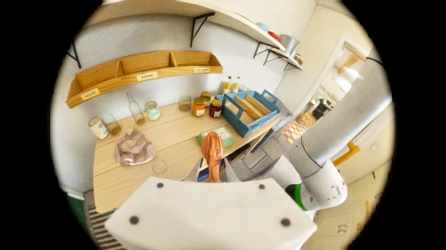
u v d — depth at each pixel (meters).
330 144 0.160
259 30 0.323
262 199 0.058
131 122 0.426
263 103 0.866
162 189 0.062
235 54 0.604
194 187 0.072
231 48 0.549
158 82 0.454
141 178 0.280
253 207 0.052
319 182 0.191
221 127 0.462
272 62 0.899
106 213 0.376
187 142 0.447
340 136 0.135
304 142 0.240
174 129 0.477
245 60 0.696
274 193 0.063
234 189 0.072
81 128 0.225
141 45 0.264
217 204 0.055
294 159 0.278
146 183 0.064
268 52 0.746
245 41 0.550
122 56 0.237
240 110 0.492
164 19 0.235
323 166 0.197
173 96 0.583
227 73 0.707
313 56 0.803
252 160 1.347
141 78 0.274
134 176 0.273
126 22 0.147
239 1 0.290
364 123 0.079
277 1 0.320
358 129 0.095
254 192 0.067
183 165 0.370
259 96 0.873
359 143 0.557
